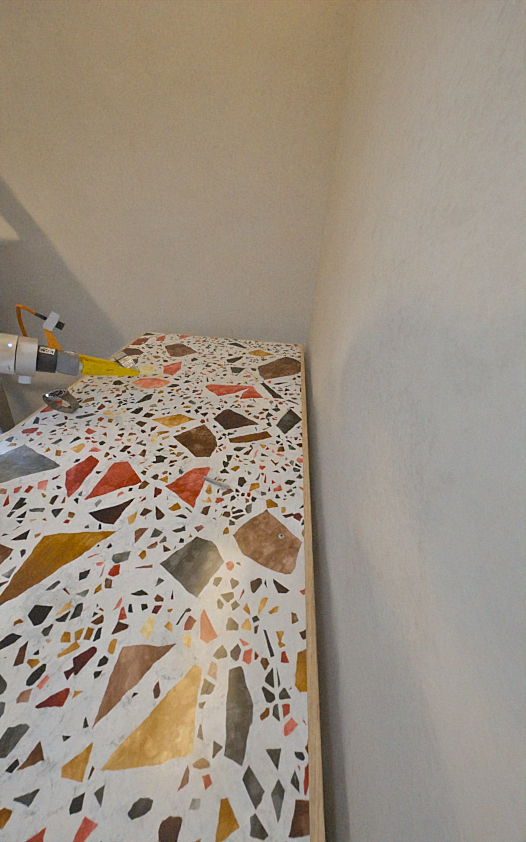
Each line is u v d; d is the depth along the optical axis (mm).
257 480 479
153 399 667
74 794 214
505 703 93
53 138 813
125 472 478
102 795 214
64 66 726
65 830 201
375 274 288
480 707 103
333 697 287
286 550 380
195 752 234
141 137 795
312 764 232
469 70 152
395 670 168
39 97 764
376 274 284
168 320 1114
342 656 271
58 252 998
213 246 944
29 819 204
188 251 959
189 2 648
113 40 692
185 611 316
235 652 288
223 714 252
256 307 1053
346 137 593
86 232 952
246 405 667
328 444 451
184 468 492
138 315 1112
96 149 819
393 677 169
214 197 863
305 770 229
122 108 763
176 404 654
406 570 166
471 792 103
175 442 546
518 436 99
